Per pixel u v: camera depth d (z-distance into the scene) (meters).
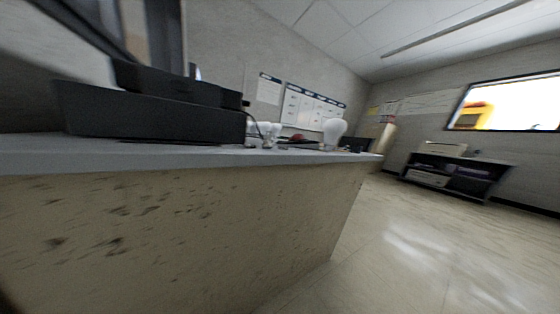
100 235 0.151
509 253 0.802
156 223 0.177
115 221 0.154
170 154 0.143
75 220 0.136
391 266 0.624
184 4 1.185
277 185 0.269
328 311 0.434
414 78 2.401
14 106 0.159
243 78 1.645
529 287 0.598
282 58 1.799
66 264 0.145
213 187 0.200
